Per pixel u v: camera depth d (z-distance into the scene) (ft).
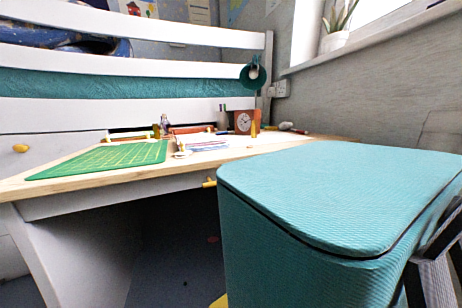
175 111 2.692
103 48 3.095
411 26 1.343
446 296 0.360
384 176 0.482
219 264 2.671
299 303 0.324
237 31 2.661
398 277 0.325
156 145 1.667
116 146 1.711
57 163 1.226
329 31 2.249
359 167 0.555
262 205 0.365
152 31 2.307
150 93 2.562
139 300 2.256
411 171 0.510
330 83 2.061
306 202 0.367
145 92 2.533
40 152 2.298
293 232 0.297
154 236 3.340
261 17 3.220
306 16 2.520
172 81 2.605
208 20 5.232
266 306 0.429
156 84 2.558
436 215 0.424
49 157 2.341
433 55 1.328
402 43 1.461
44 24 2.015
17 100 2.102
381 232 0.278
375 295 0.274
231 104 2.971
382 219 0.308
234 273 0.573
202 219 3.776
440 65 1.305
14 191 0.841
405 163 0.575
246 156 1.219
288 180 0.480
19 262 2.615
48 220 1.110
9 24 2.007
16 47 1.992
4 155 2.209
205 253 2.884
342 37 2.073
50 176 0.939
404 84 1.467
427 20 1.280
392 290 0.320
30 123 2.188
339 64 1.933
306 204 0.360
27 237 0.983
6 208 0.916
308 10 2.505
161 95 2.625
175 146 1.626
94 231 1.589
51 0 1.977
